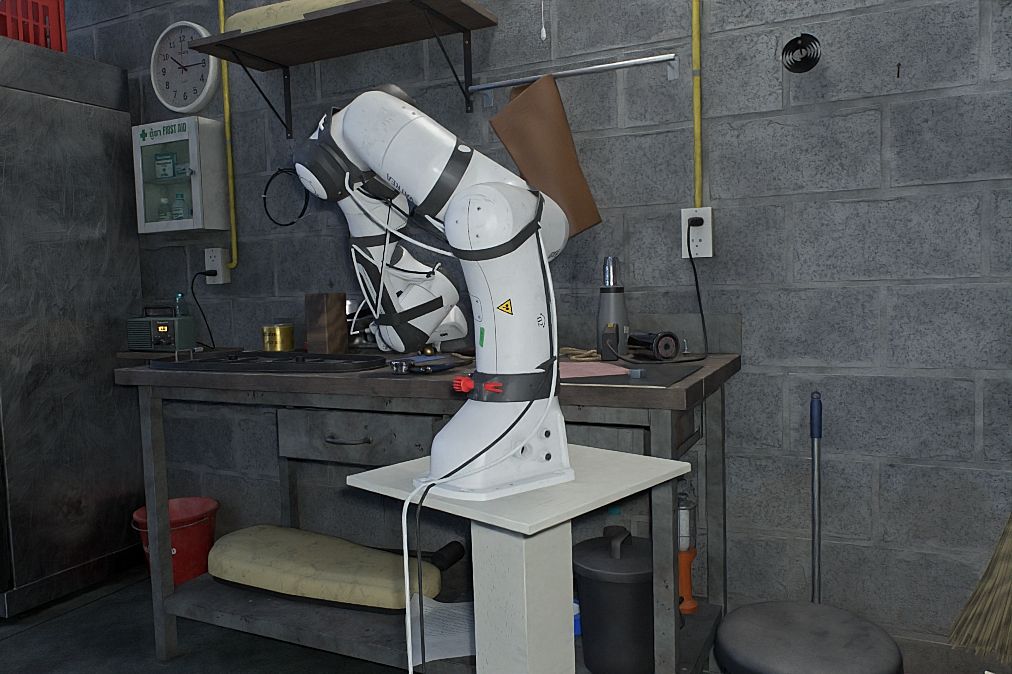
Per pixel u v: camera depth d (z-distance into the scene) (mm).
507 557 1006
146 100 2699
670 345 1737
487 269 942
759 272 1832
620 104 1952
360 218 1296
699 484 1937
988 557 1668
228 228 2555
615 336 1791
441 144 1016
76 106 2471
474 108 2133
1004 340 1623
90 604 2434
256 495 2611
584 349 2033
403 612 1873
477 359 1021
